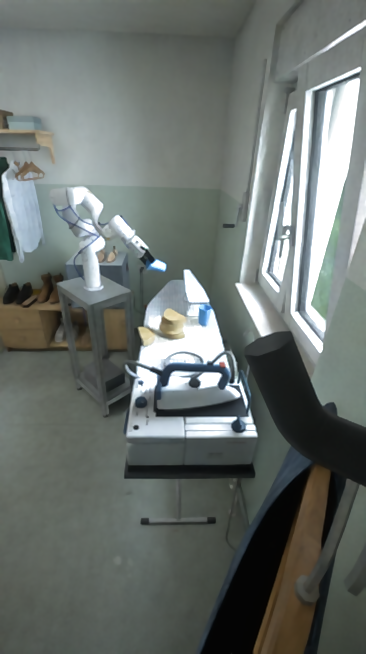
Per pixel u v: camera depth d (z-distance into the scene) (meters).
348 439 0.072
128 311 1.917
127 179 2.436
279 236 1.096
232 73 2.060
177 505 1.560
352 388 0.689
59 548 1.433
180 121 2.241
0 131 1.988
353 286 0.692
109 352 2.868
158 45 2.008
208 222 2.633
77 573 1.348
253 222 1.618
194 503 1.651
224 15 1.674
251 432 0.832
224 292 2.273
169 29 1.902
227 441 0.825
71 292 1.824
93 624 1.197
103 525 1.534
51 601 1.255
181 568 1.382
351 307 0.698
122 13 1.695
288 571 0.136
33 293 2.795
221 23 1.781
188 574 1.362
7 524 1.515
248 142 1.628
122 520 1.559
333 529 0.098
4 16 1.754
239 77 1.849
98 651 1.128
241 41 1.800
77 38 1.974
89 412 2.203
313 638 0.146
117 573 1.355
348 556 0.684
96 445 1.957
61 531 1.500
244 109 1.720
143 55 2.033
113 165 2.380
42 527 1.512
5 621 1.190
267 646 0.113
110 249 2.730
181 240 2.707
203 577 1.354
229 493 1.707
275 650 0.104
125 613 1.232
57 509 1.593
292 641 0.104
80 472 1.787
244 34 1.726
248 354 0.075
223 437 0.817
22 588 1.289
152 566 1.385
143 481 1.753
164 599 1.279
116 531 1.511
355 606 0.651
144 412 0.883
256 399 1.428
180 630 1.192
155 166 2.394
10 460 1.835
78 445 1.952
